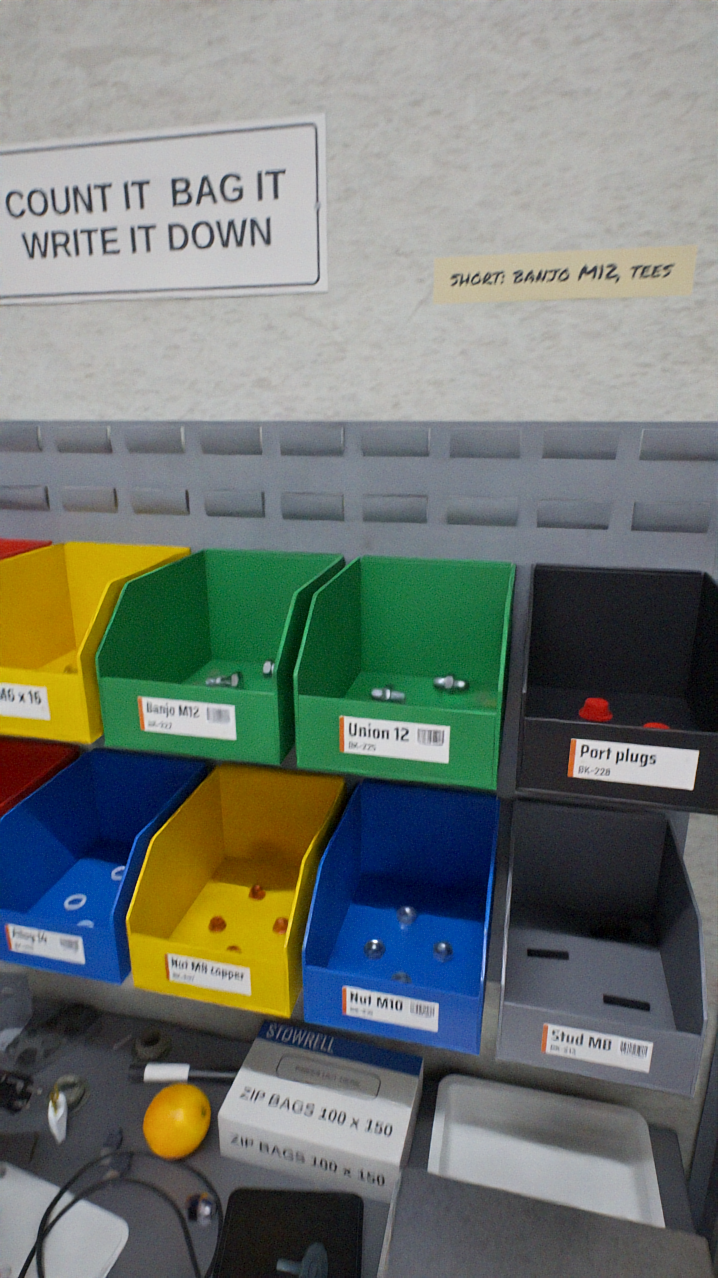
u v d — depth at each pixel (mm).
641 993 603
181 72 593
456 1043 551
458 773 483
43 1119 788
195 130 601
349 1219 664
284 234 609
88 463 696
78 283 663
